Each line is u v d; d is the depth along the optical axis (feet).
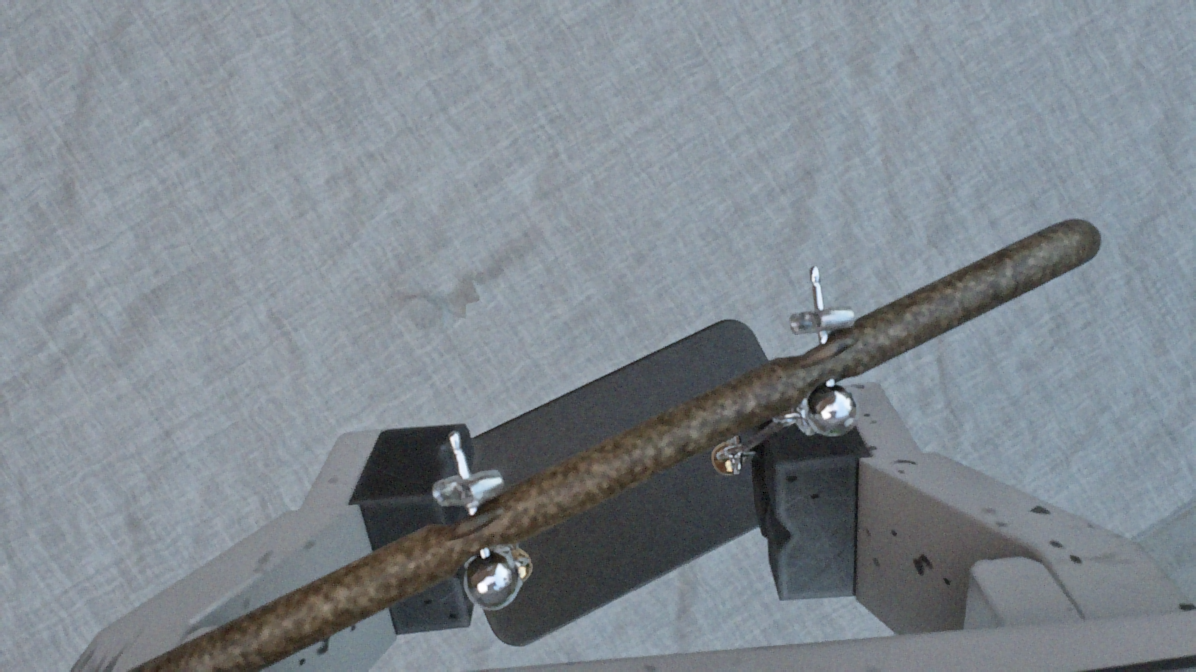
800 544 0.285
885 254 1.594
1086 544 0.217
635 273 1.584
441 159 1.565
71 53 1.548
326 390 1.591
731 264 1.590
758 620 1.630
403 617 0.298
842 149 1.581
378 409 1.594
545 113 1.564
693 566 1.622
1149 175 1.594
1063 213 1.595
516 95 1.562
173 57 1.551
